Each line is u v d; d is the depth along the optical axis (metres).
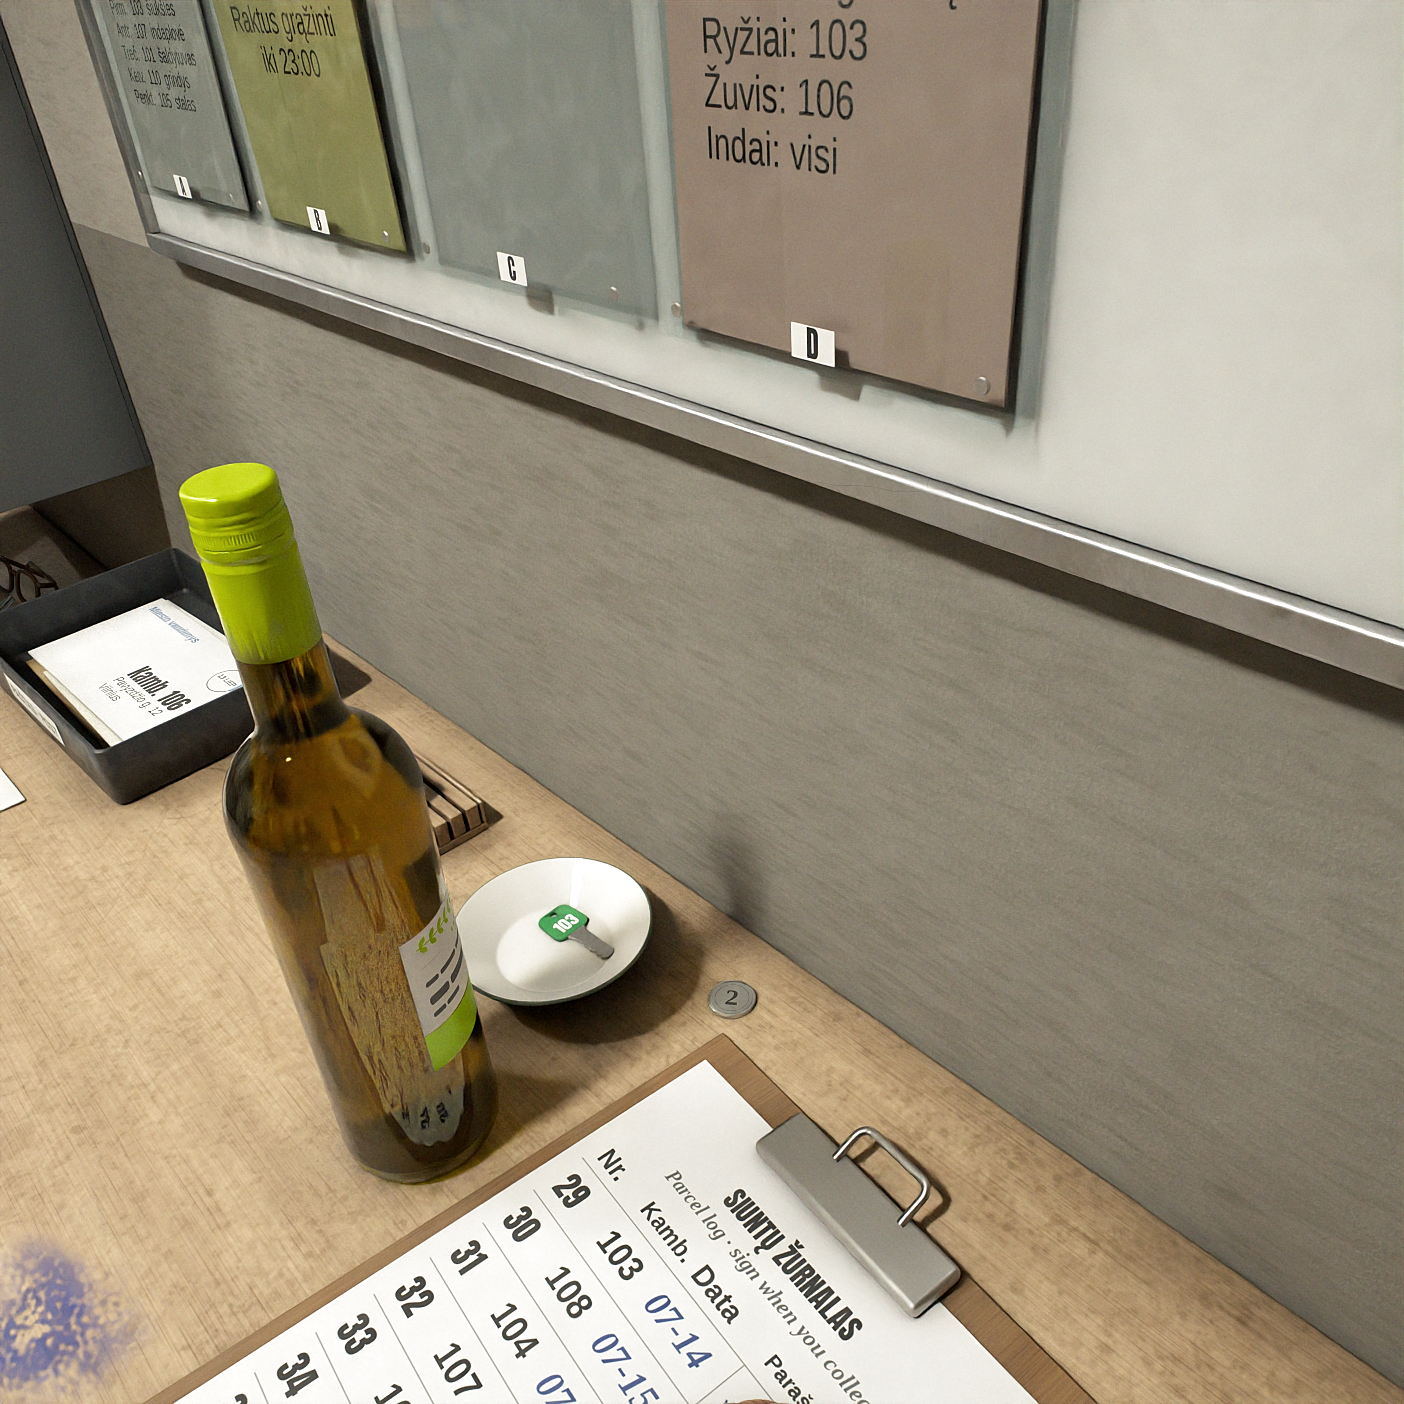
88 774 0.811
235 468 0.392
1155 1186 0.502
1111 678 0.406
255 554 0.384
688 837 0.672
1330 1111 0.416
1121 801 0.426
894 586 0.465
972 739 0.469
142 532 1.271
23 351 1.023
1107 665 0.405
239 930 0.684
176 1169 0.554
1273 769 0.375
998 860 0.488
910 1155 0.535
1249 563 0.338
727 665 0.572
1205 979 0.433
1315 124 0.279
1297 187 0.288
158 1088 0.594
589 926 0.657
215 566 0.387
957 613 0.446
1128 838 0.431
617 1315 0.479
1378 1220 0.421
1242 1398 0.442
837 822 0.560
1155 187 0.313
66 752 0.836
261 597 0.392
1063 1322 0.470
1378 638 0.314
